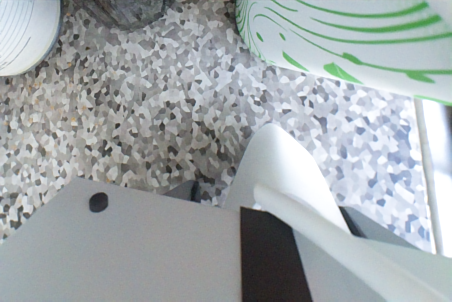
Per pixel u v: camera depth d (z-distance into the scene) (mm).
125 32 146
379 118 115
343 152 114
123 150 131
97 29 150
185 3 145
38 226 61
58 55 150
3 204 134
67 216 64
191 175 122
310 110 121
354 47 53
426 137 130
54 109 142
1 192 136
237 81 129
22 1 110
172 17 144
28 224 62
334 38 58
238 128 124
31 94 147
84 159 133
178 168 124
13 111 146
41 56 145
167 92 134
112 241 54
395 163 110
